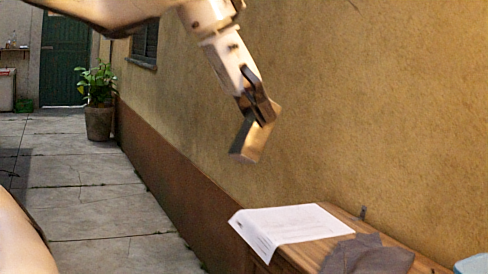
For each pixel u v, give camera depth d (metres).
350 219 1.080
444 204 0.842
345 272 0.752
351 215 1.109
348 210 1.150
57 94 6.323
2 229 0.322
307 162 1.333
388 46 0.997
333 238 0.956
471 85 0.773
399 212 0.971
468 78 0.779
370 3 1.046
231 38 0.602
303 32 1.336
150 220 2.687
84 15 0.526
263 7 1.570
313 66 1.293
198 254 2.248
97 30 0.561
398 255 0.834
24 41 5.786
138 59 3.733
